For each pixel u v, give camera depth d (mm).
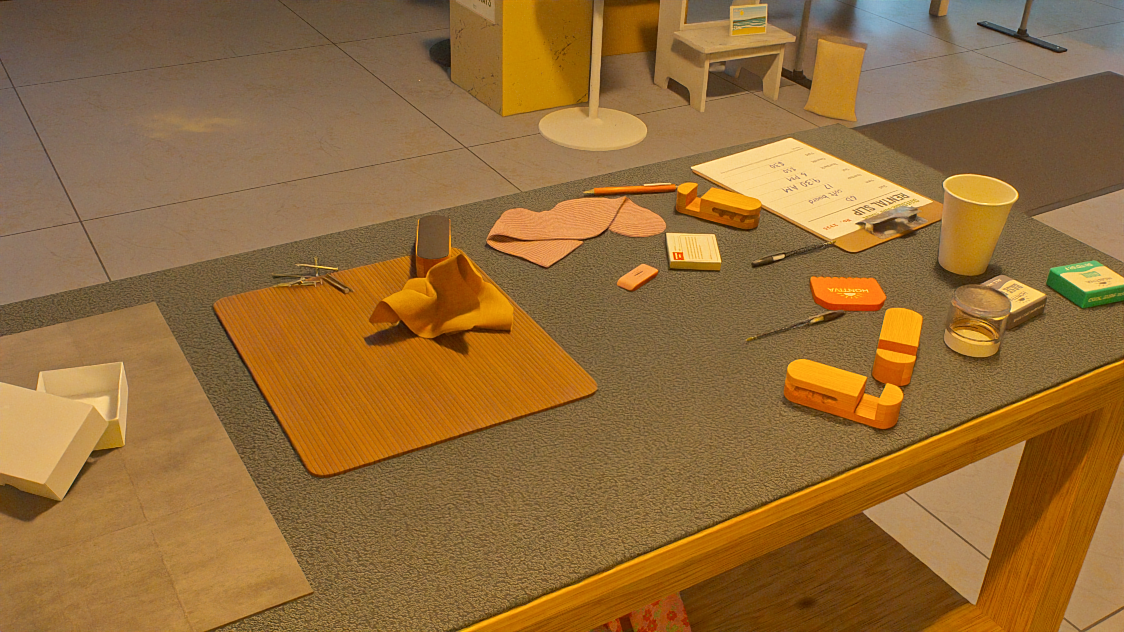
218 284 1343
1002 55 4833
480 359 1217
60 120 3833
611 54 4634
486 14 3919
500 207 1550
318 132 3824
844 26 5117
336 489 1032
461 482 1047
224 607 899
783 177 1663
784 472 1076
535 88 4022
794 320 1319
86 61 4349
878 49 4842
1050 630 1646
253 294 1318
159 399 1136
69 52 4431
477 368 1202
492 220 1515
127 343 1221
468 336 1256
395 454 1073
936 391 1204
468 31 4075
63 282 2904
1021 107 4273
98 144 3670
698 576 1104
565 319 1303
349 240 1451
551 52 3987
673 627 1556
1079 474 1457
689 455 1094
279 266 1386
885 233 1515
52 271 2951
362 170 3570
